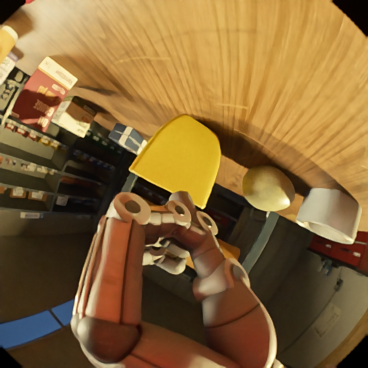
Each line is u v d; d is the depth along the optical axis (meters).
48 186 1.399
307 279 1.254
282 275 1.836
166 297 2.062
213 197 2.332
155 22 0.052
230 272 0.061
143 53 0.086
